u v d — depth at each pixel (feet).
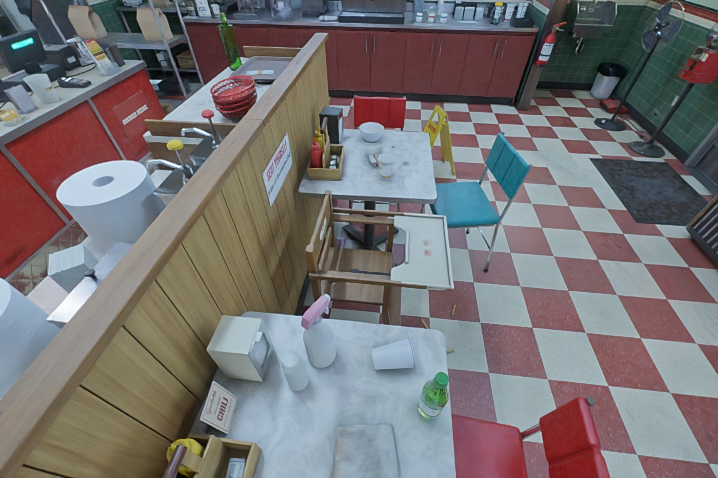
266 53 6.974
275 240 4.717
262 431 2.802
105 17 13.146
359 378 3.127
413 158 6.015
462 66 12.734
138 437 2.263
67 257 2.893
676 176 9.933
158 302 2.356
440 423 2.849
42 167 6.260
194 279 2.780
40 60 7.150
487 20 12.464
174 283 2.519
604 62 13.922
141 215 3.480
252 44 13.018
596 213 8.705
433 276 4.128
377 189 5.321
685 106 10.554
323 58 6.730
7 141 5.580
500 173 6.075
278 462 2.642
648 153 10.829
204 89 5.783
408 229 4.701
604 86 13.806
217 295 3.189
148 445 2.371
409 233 4.693
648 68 12.262
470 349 5.940
